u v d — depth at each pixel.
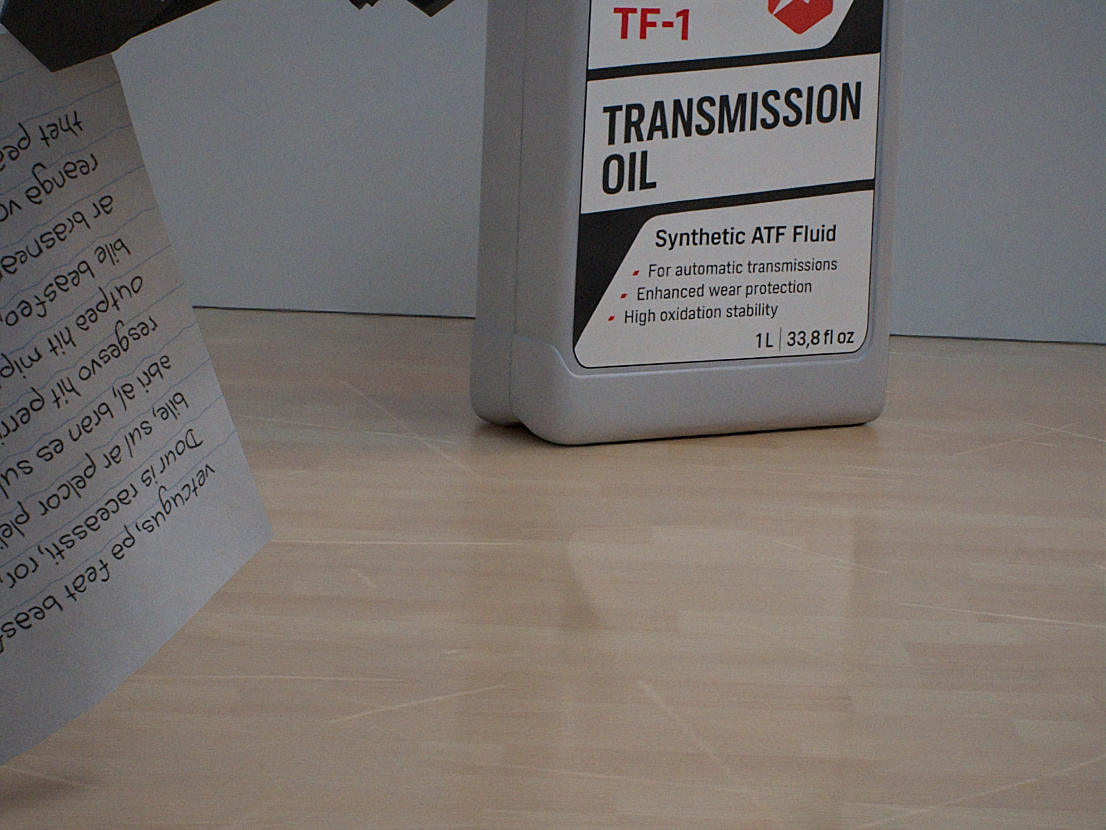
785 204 1.077
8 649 0.631
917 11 1.308
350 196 1.323
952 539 0.931
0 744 0.633
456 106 1.317
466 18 1.310
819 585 0.865
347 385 1.155
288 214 1.325
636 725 0.718
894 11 1.087
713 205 1.062
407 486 0.977
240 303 1.331
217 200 1.324
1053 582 0.880
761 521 0.946
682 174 1.053
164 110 1.318
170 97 1.317
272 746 0.689
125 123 0.635
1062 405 1.175
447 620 0.809
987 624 0.828
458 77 1.314
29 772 0.662
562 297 1.040
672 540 0.915
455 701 0.732
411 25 1.311
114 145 0.635
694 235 1.060
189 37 1.312
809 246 1.085
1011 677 0.774
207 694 0.729
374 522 0.923
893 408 1.153
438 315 1.332
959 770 0.692
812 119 1.077
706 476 1.012
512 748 0.695
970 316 1.330
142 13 0.609
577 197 1.034
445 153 1.320
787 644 0.798
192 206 1.324
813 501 0.979
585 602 0.834
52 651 0.634
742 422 1.083
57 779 0.658
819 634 0.810
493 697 0.737
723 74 1.055
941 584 0.872
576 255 1.037
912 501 0.985
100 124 0.632
